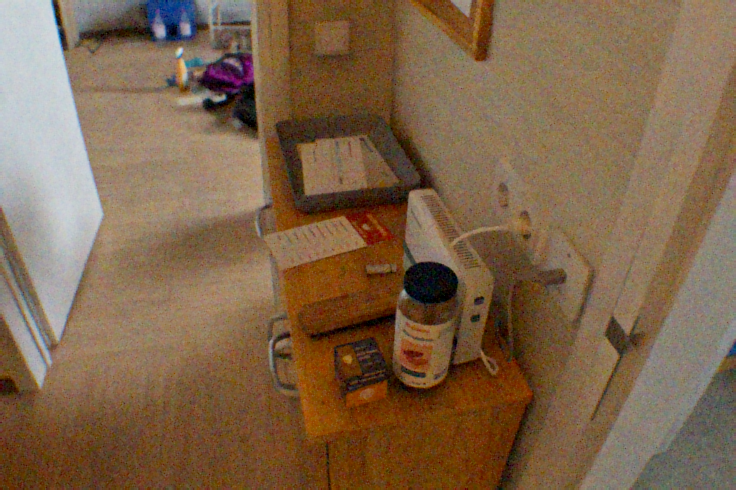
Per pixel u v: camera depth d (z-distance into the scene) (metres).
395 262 0.928
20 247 1.538
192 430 1.547
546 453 0.706
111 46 4.377
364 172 1.138
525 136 0.717
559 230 0.647
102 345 1.780
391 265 0.899
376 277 0.894
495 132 0.806
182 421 1.569
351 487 0.755
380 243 0.969
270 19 1.179
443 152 1.039
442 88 1.008
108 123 3.168
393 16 1.260
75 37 4.420
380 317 0.820
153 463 1.446
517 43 0.708
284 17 1.184
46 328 1.708
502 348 0.760
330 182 1.103
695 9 0.391
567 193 0.631
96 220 2.289
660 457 1.549
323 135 1.290
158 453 1.473
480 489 0.861
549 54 0.635
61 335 1.797
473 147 0.894
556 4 0.606
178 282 2.070
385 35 1.281
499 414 0.739
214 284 2.076
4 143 1.472
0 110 1.452
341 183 1.101
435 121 1.066
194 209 2.477
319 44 1.244
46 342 1.721
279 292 1.624
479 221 0.901
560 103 0.625
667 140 0.441
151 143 2.980
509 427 0.767
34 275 1.621
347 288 0.868
